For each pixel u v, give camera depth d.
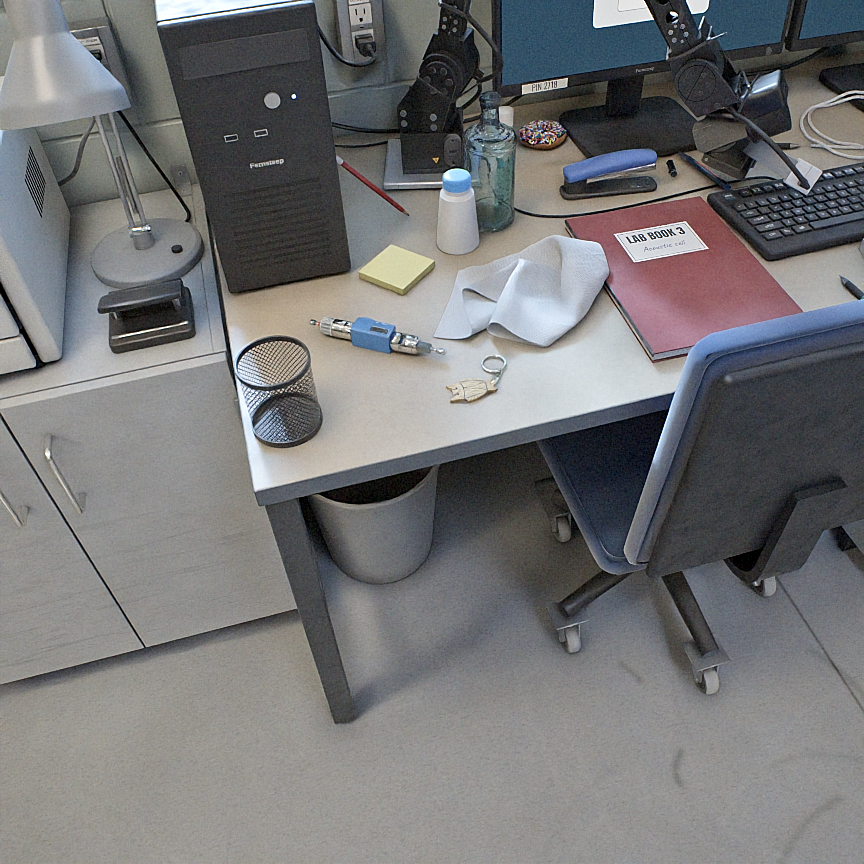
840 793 1.335
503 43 1.197
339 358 1.014
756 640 1.531
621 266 1.092
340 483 0.904
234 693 1.502
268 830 1.335
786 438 0.879
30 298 1.009
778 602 1.583
